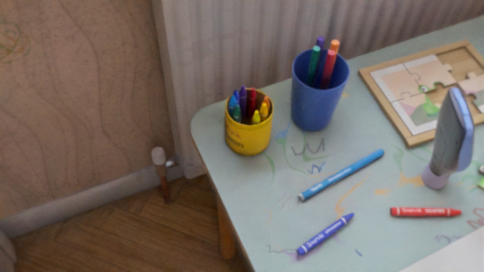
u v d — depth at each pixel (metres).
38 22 0.724
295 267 0.598
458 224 0.633
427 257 0.607
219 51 0.784
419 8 0.907
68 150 0.971
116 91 0.899
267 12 0.753
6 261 1.001
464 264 0.603
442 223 0.634
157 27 0.760
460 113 0.537
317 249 0.611
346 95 0.752
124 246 1.092
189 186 1.179
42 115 0.870
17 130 0.874
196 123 0.717
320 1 0.786
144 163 1.112
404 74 0.764
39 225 1.105
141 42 0.834
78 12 0.738
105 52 0.819
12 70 0.771
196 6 0.693
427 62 0.779
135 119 0.982
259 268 0.596
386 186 0.663
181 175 1.189
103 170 1.069
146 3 0.776
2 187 0.976
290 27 0.801
